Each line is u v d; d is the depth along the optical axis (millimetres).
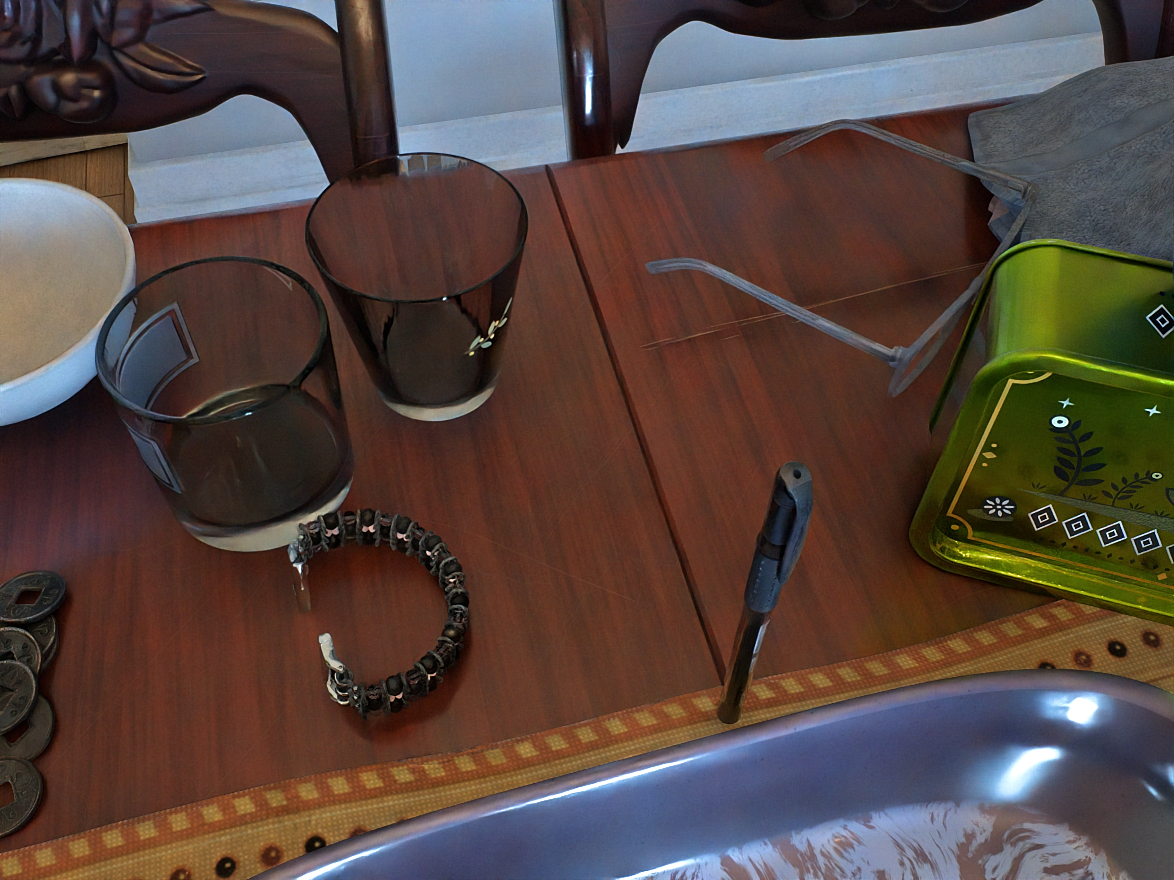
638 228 575
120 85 583
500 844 349
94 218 499
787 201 589
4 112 585
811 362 521
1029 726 374
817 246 569
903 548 461
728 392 510
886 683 422
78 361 447
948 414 439
